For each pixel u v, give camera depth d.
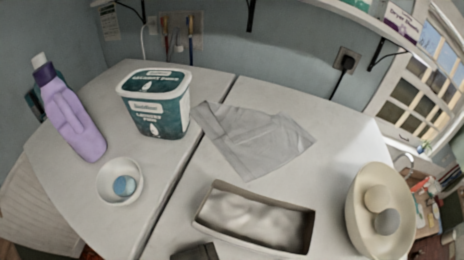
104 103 0.466
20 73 0.322
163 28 0.665
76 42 0.664
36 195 0.482
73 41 0.637
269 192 0.309
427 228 0.383
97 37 0.822
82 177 0.269
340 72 0.599
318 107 0.546
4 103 0.245
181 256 0.178
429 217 0.437
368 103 0.622
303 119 0.487
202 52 0.759
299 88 0.736
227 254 0.215
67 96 0.226
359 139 0.443
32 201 0.432
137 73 0.332
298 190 0.314
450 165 0.470
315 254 0.208
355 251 0.195
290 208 0.221
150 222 0.245
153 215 0.255
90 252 0.806
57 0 0.356
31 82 0.421
